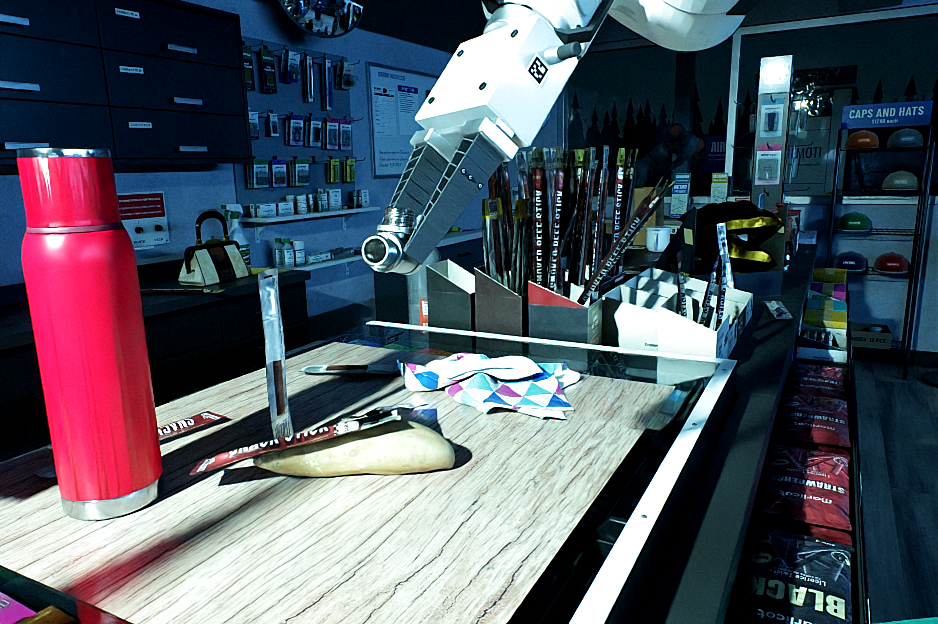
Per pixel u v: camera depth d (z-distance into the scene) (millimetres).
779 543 822
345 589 498
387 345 1302
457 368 945
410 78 4000
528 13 469
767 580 753
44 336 570
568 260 1505
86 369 575
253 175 2926
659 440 831
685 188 4472
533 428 790
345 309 3650
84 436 585
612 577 503
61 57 2052
